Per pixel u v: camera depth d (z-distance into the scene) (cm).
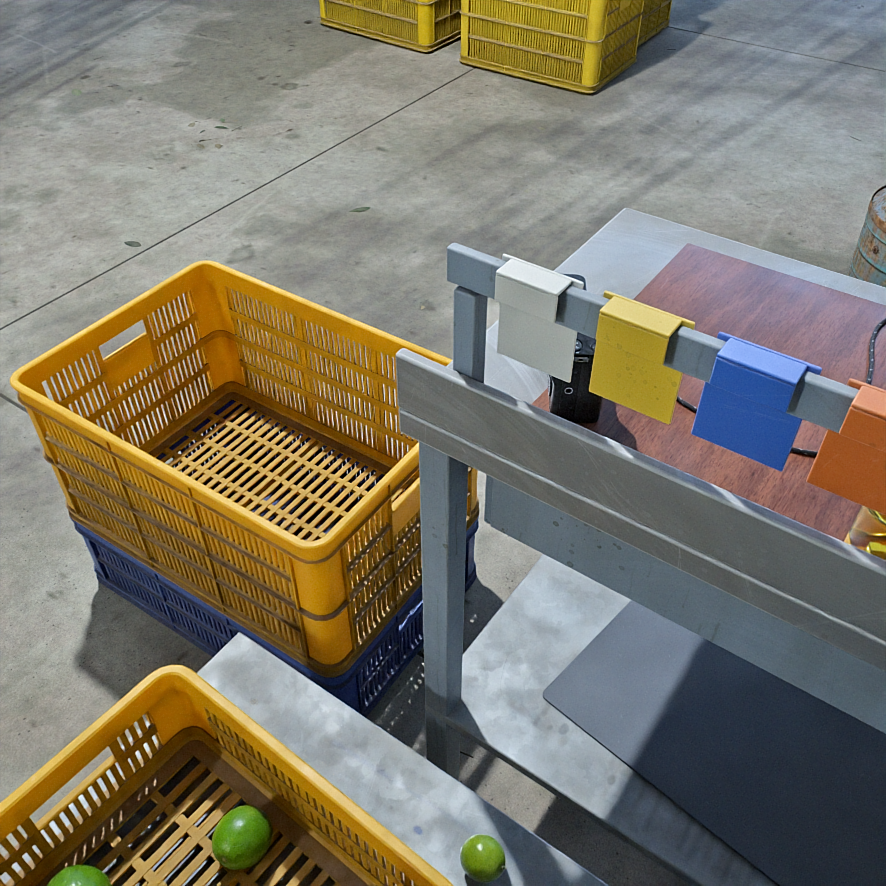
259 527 111.9
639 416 75.0
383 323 224.4
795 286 89.6
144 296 147.0
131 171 285.0
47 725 143.2
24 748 140.4
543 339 65.0
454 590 93.1
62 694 147.3
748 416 58.1
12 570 166.3
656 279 90.6
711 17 392.4
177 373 160.8
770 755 105.5
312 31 380.1
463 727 108.5
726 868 96.5
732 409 58.6
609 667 114.2
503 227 259.7
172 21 388.1
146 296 147.2
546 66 332.4
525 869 95.1
